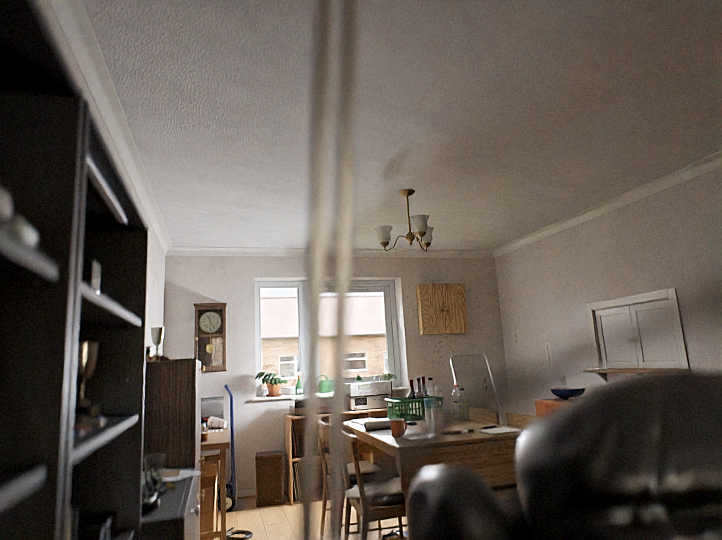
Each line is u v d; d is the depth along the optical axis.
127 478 1.435
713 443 0.664
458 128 2.613
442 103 2.347
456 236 4.957
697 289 3.338
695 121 2.679
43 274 0.692
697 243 3.338
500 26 1.818
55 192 0.772
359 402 4.683
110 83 2.032
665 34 1.916
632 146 2.968
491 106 2.400
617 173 3.413
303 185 3.322
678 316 0.182
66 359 0.732
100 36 1.757
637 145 2.957
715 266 2.999
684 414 0.683
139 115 2.309
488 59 2.017
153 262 3.918
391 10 1.705
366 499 0.287
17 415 0.701
